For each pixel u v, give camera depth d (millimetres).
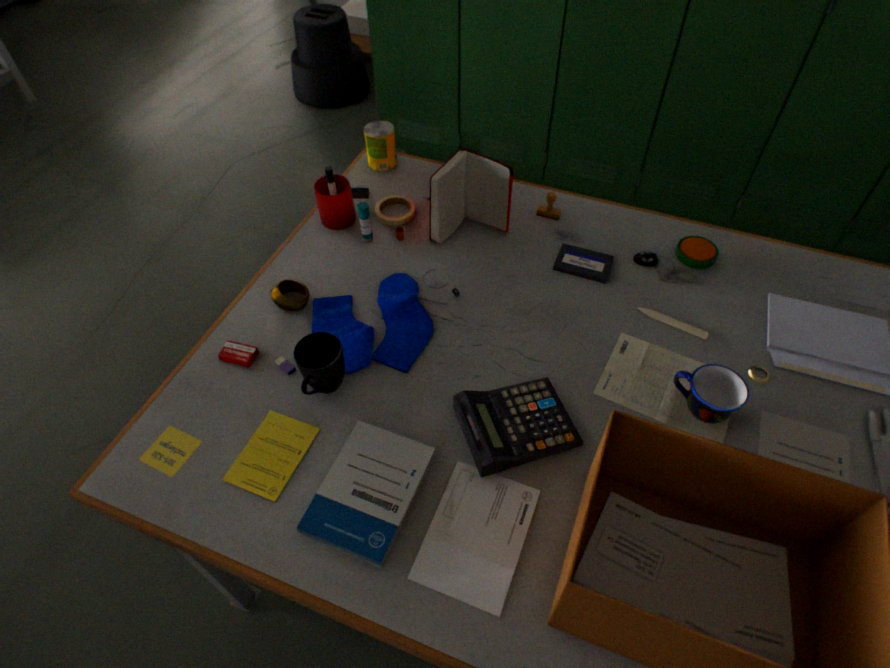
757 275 1295
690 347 1169
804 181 2181
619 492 970
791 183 2204
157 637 1522
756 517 904
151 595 1588
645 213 1431
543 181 2652
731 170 2254
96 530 1701
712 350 1164
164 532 935
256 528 939
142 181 2756
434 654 824
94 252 2448
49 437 1895
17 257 2430
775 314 1216
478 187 1337
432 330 1190
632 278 1291
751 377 1119
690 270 1306
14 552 1662
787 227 2339
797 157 2127
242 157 2874
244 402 1090
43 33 3744
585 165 2477
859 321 1203
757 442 1034
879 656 671
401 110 2617
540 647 829
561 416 1047
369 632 860
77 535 1692
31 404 1975
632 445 887
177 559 1648
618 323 1209
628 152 2358
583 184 2545
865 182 2102
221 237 2505
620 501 956
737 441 1035
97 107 3174
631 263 1321
